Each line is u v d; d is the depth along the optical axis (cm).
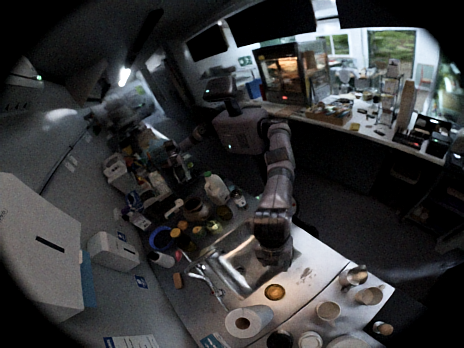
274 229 27.5
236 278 78.3
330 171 181.4
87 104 233.8
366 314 37.7
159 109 695.8
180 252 81.8
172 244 90.4
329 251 64.0
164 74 315.0
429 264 83.4
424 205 112.4
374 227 133.9
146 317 43.0
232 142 96.4
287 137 66.4
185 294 64.9
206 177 91.7
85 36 80.4
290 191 38.3
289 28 115.4
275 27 123.6
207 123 100.5
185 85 305.3
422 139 90.1
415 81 322.8
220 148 328.5
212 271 72.3
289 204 32.9
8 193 20.4
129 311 39.7
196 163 148.6
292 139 197.3
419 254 94.5
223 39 183.1
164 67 287.7
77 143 107.9
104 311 31.6
